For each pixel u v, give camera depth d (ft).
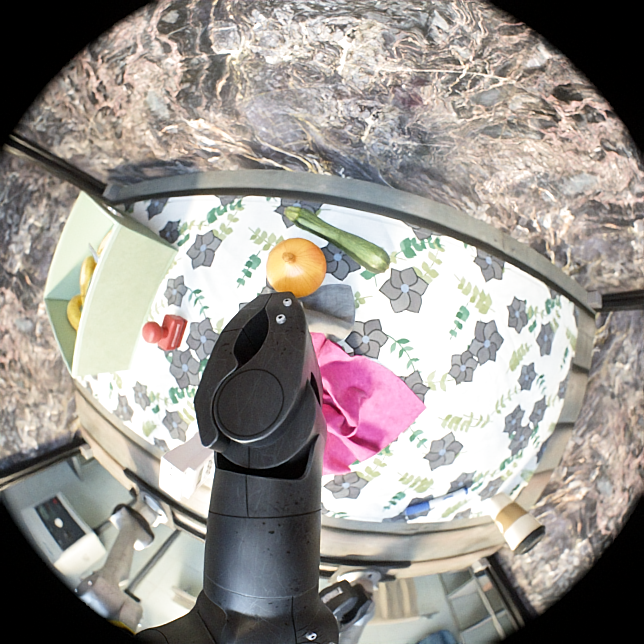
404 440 0.966
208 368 0.370
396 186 0.962
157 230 1.100
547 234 0.696
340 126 0.641
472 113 0.357
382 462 0.973
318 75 0.391
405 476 0.960
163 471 0.661
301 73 0.386
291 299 0.509
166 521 1.015
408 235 0.975
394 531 0.957
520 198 0.610
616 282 0.469
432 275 0.964
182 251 1.076
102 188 1.043
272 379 0.339
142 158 0.831
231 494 0.236
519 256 0.915
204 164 0.996
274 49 0.275
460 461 0.933
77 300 0.906
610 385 0.539
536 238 0.790
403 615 1.034
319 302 1.002
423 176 0.809
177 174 1.093
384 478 0.970
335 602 0.489
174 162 0.942
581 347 0.840
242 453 0.294
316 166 0.957
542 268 0.895
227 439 0.302
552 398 0.869
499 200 0.710
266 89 0.465
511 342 0.918
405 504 0.954
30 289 0.615
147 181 1.135
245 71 0.364
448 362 0.953
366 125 0.604
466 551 0.885
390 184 0.961
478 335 0.939
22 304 0.543
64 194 0.686
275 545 0.189
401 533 0.952
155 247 0.894
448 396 0.950
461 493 0.876
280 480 0.261
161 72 0.255
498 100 0.246
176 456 0.717
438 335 0.960
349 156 0.826
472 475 0.920
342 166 0.916
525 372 0.903
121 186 1.151
